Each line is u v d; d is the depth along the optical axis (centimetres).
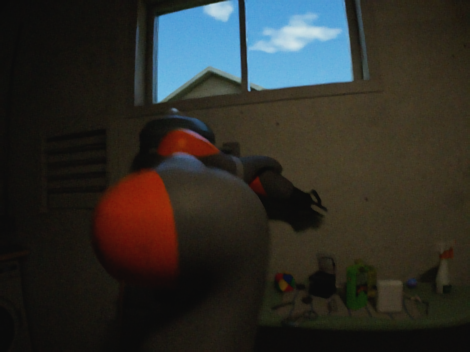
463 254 100.2
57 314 150.6
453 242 80.8
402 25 106.8
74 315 147.1
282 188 98.5
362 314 72.4
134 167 137.2
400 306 70.2
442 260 80.2
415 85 105.8
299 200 100.3
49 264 151.9
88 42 146.9
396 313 70.7
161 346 31.2
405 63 106.7
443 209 102.8
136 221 27.1
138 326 136.1
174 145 68.0
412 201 105.9
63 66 151.3
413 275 105.2
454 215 101.6
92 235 29.0
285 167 118.7
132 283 29.3
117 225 27.1
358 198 111.3
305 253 116.2
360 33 115.6
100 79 143.7
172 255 27.7
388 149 108.5
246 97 122.2
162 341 31.8
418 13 104.9
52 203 149.0
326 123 114.7
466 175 100.5
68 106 149.3
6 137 160.1
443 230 102.6
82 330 145.7
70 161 141.8
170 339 31.4
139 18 139.6
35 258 155.1
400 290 70.3
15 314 140.6
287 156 118.6
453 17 100.7
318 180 115.3
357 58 120.9
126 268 27.6
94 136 143.9
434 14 103.0
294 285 99.5
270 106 120.7
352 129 112.1
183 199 28.8
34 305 156.0
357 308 76.0
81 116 146.5
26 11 164.9
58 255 149.9
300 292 92.4
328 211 114.1
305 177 116.6
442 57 102.7
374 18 108.6
